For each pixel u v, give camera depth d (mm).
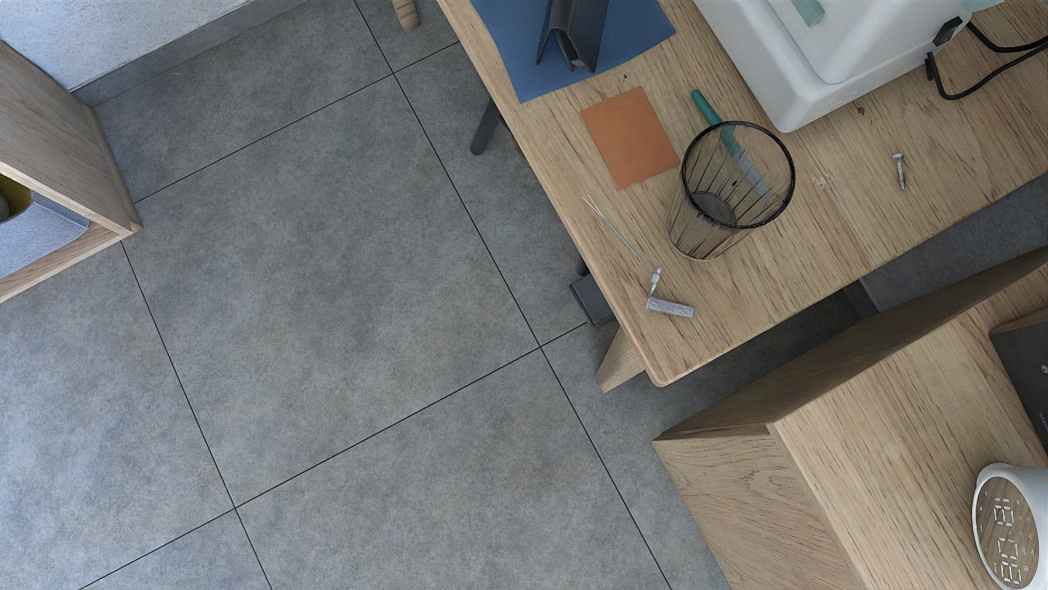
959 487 543
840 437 551
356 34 1498
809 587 700
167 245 1415
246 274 1403
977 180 652
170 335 1381
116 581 1296
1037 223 862
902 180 648
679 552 1299
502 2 688
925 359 562
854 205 649
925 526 538
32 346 1379
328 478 1329
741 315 631
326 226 1420
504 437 1340
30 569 1300
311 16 1507
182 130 1461
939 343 564
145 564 1301
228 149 1452
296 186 1436
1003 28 681
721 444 757
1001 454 548
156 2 1321
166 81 1482
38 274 1326
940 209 647
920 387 558
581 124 665
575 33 619
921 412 554
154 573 1298
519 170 1438
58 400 1359
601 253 642
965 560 533
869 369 561
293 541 1308
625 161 656
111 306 1393
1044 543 453
